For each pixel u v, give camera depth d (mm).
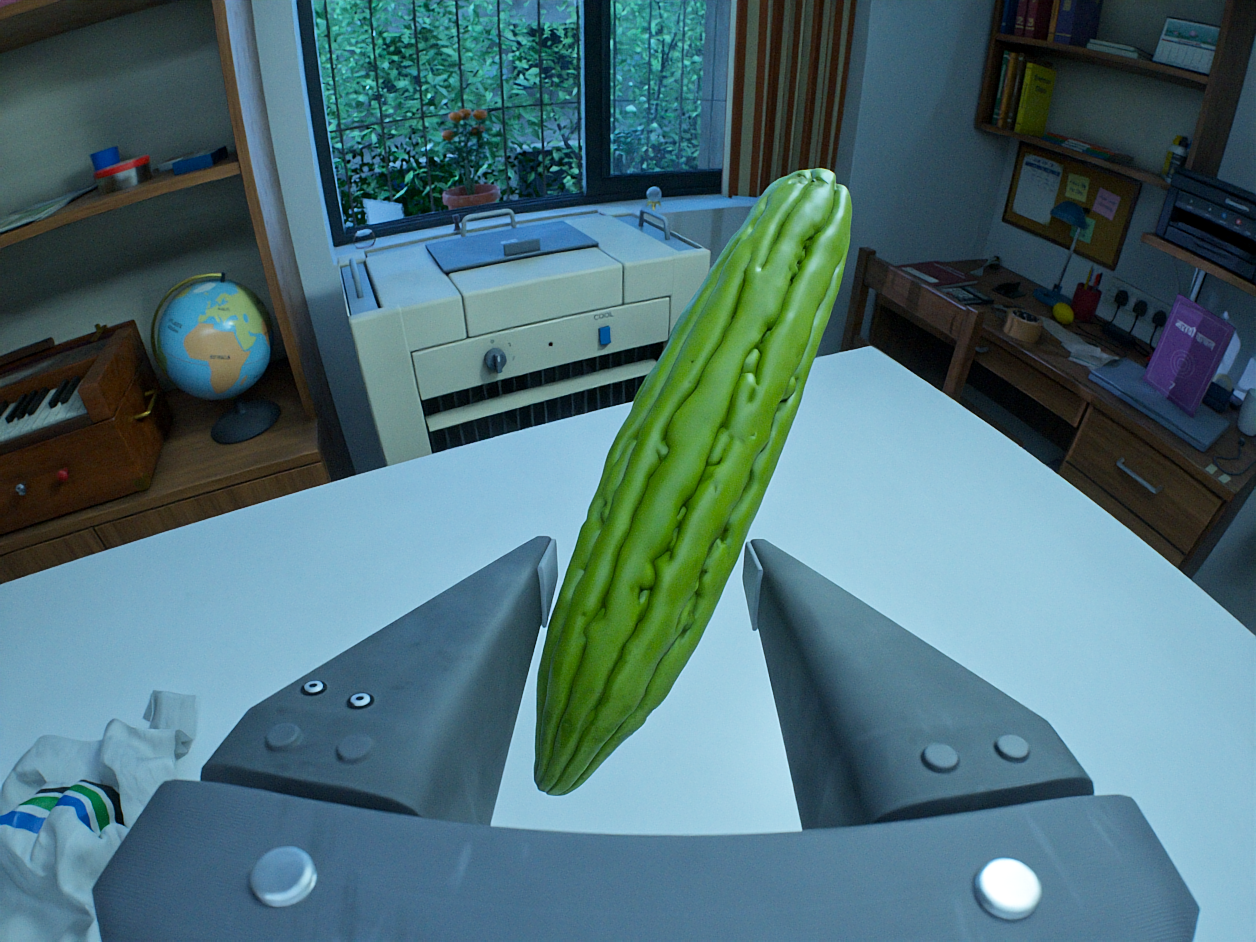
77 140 712
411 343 810
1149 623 500
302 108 894
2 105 604
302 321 997
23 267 766
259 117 780
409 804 58
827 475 686
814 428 761
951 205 1707
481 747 79
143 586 517
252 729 64
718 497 125
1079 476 1255
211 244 943
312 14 888
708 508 124
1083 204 1483
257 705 68
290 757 60
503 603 106
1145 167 1265
